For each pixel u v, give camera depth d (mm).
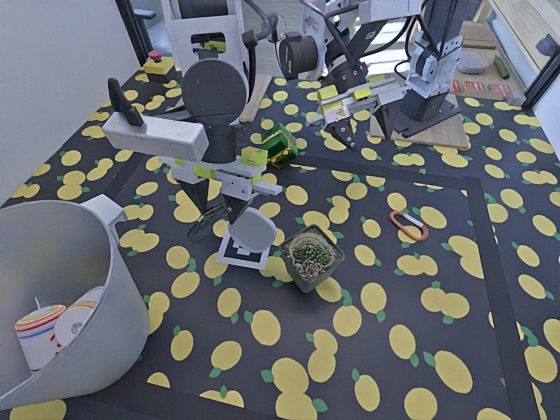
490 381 412
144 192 637
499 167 667
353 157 695
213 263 530
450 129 738
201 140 254
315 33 488
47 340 337
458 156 691
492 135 736
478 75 1935
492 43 2162
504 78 1890
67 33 702
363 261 528
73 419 392
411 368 423
